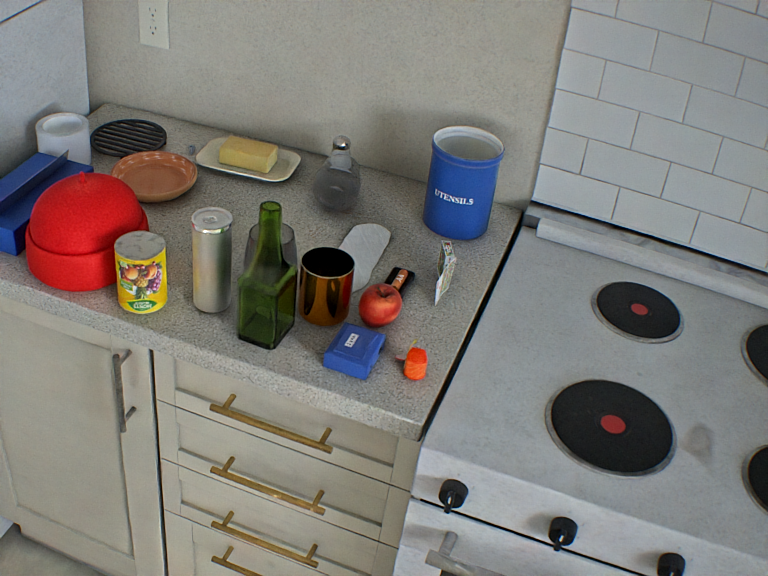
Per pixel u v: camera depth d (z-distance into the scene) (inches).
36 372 65.12
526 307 56.88
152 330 54.25
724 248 59.99
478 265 60.35
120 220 56.24
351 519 58.50
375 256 60.52
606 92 57.90
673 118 56.67
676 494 45.00
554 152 62.13
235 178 67.94
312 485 58.72
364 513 58.08
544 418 49.28
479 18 59.40
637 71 56.06
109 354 60.20
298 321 55.28
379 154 69.07
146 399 60.65
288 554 60.86
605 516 44.57
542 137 62.32
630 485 45.52
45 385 65.53
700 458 46.99
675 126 56.91
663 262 59.55
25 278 57.82
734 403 50.40
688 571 44.11
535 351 53.62
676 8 52.43
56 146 66.39
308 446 53.65
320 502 59.17
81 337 60.00
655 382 51.72
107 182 57.23
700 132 56.29
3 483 76.18
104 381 62.11
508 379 51.67
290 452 57.33
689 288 59.13
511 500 46.83
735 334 55.43
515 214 65.46
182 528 67.69
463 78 62.48
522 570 49.15
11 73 65.09
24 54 65.73
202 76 71.98
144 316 55.22
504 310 56.58
